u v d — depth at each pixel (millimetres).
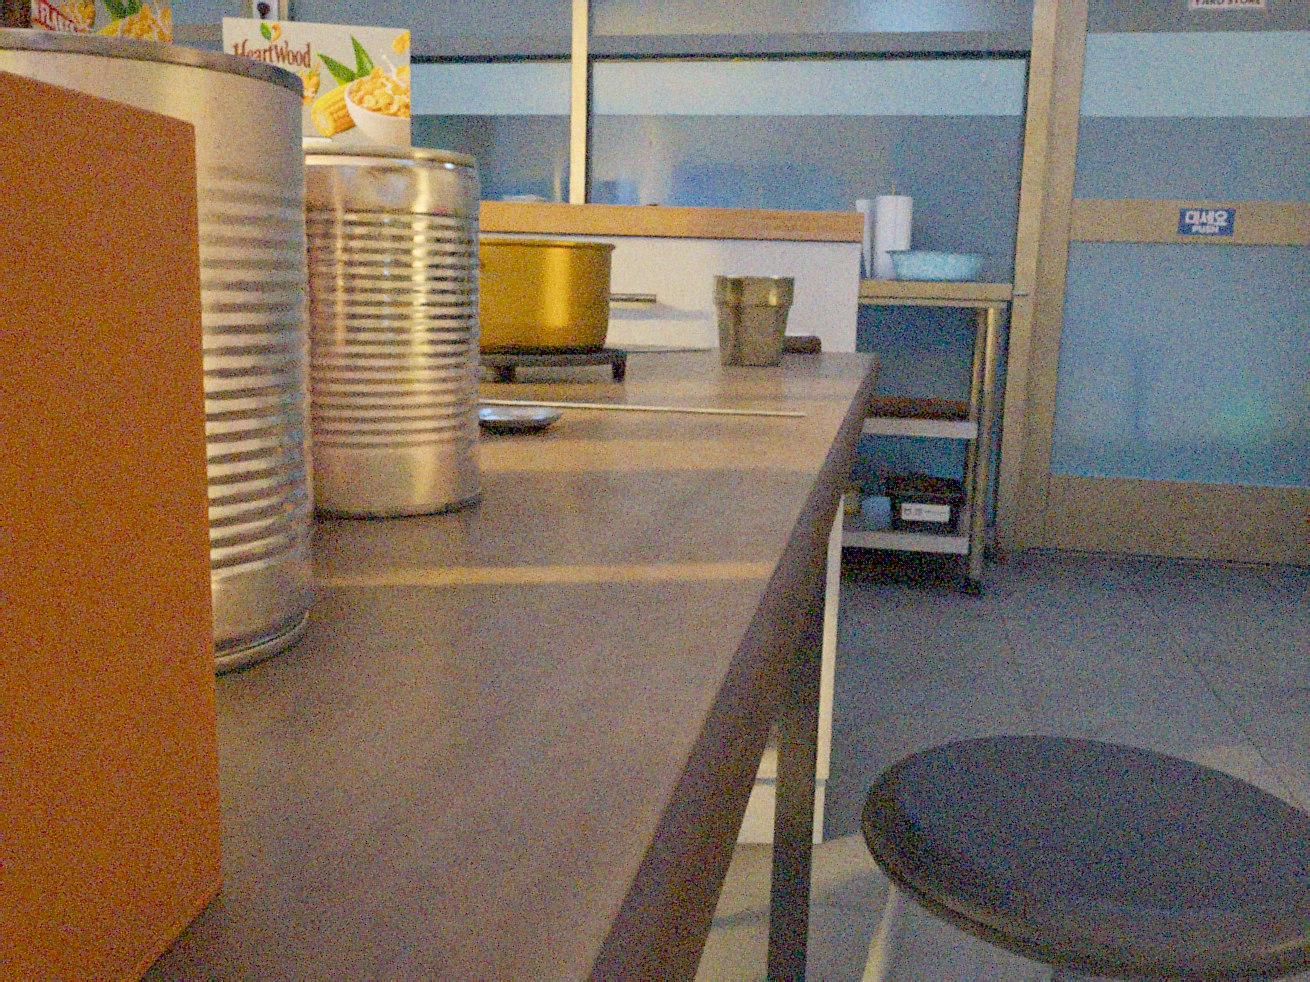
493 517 379
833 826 1909
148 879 130
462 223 377
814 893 1698
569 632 259
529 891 150
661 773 187
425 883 151
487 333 848
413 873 154
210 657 142
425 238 366
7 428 102
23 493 105
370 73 1251
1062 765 944
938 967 1522
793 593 312
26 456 105
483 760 190
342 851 159
